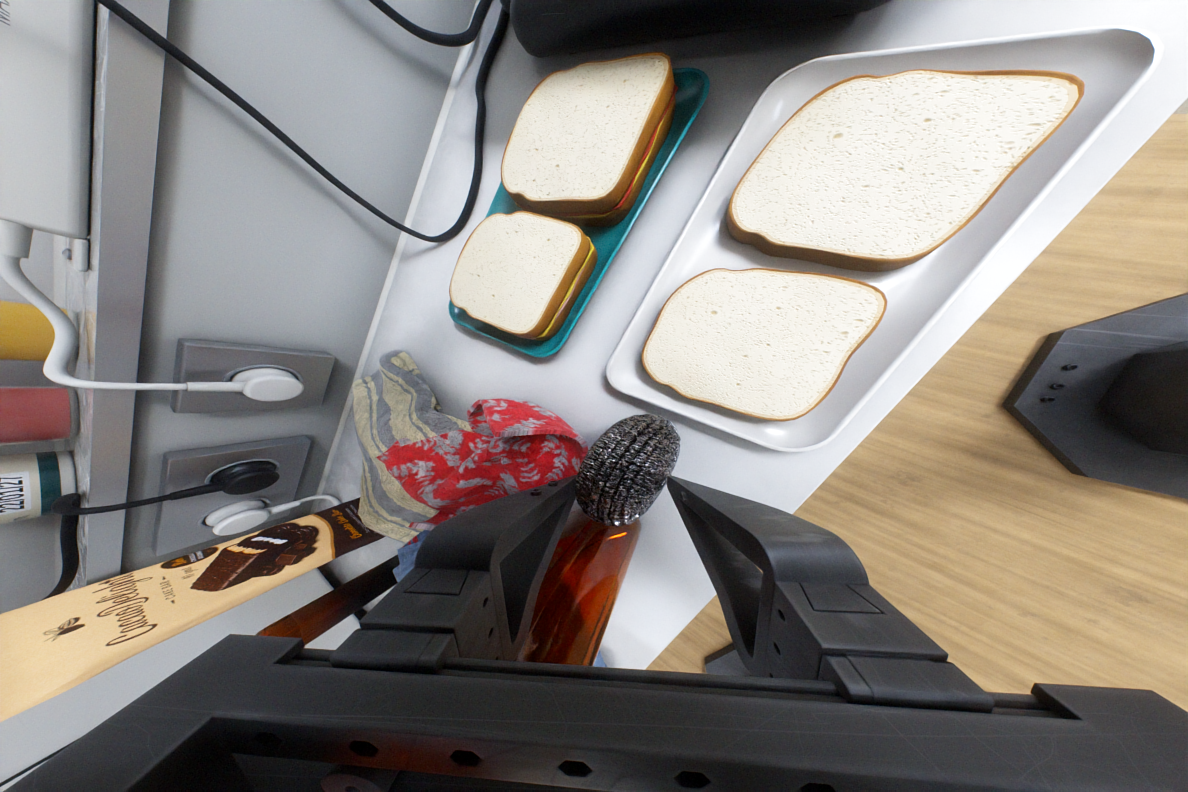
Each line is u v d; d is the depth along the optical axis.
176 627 0.153
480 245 0.178
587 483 0.106
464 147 0.222
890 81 0.107
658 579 0.166
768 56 0.136
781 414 0.125
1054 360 0.192
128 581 0.159
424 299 0.248
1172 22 0.090
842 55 0.114
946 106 0.101
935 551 0.226
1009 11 0.104
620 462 0.099
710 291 0.136
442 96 0.222
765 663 0.055
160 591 0.161
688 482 0.110
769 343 0.126
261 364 0.215
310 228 0.205
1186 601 0.178
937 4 0.111
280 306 0.216
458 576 0.054
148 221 0.151
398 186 0.232
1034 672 0.206
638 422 0.117
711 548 0.085
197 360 0.187
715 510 0.075
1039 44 0.094
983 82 0.097
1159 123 0.091
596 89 0.142
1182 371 0.158
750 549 0.058
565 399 0.190
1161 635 0.183
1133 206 0.182
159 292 0.169
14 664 0.126
